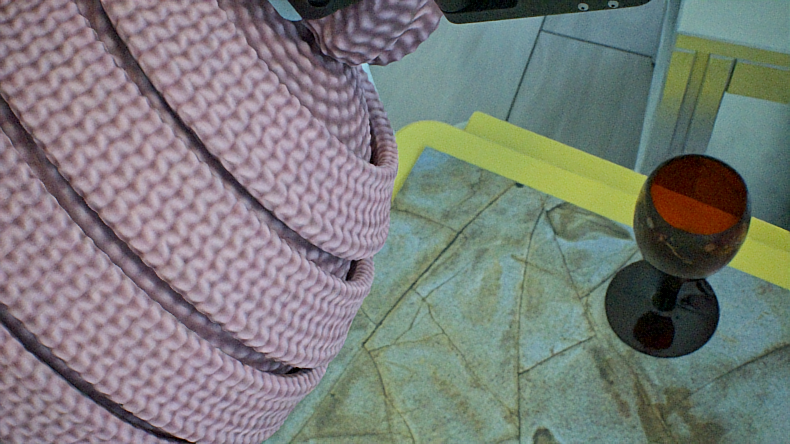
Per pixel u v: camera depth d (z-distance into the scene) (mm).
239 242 354
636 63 1537
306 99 382
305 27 392
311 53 390
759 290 841
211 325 362
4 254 329
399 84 1525
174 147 343
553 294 842
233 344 370
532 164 898
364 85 447
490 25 1570
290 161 366
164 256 341
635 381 809
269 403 385
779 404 800
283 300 368
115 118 339
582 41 1555
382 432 794
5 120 340
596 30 1564
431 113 1503
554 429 793
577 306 837
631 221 873
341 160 380
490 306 838
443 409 801
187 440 385
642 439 789
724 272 848
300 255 371
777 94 865
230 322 356
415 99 1514
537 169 896
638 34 1559
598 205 880
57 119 334
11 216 329
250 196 364
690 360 816
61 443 350
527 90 1518
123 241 344
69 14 344
